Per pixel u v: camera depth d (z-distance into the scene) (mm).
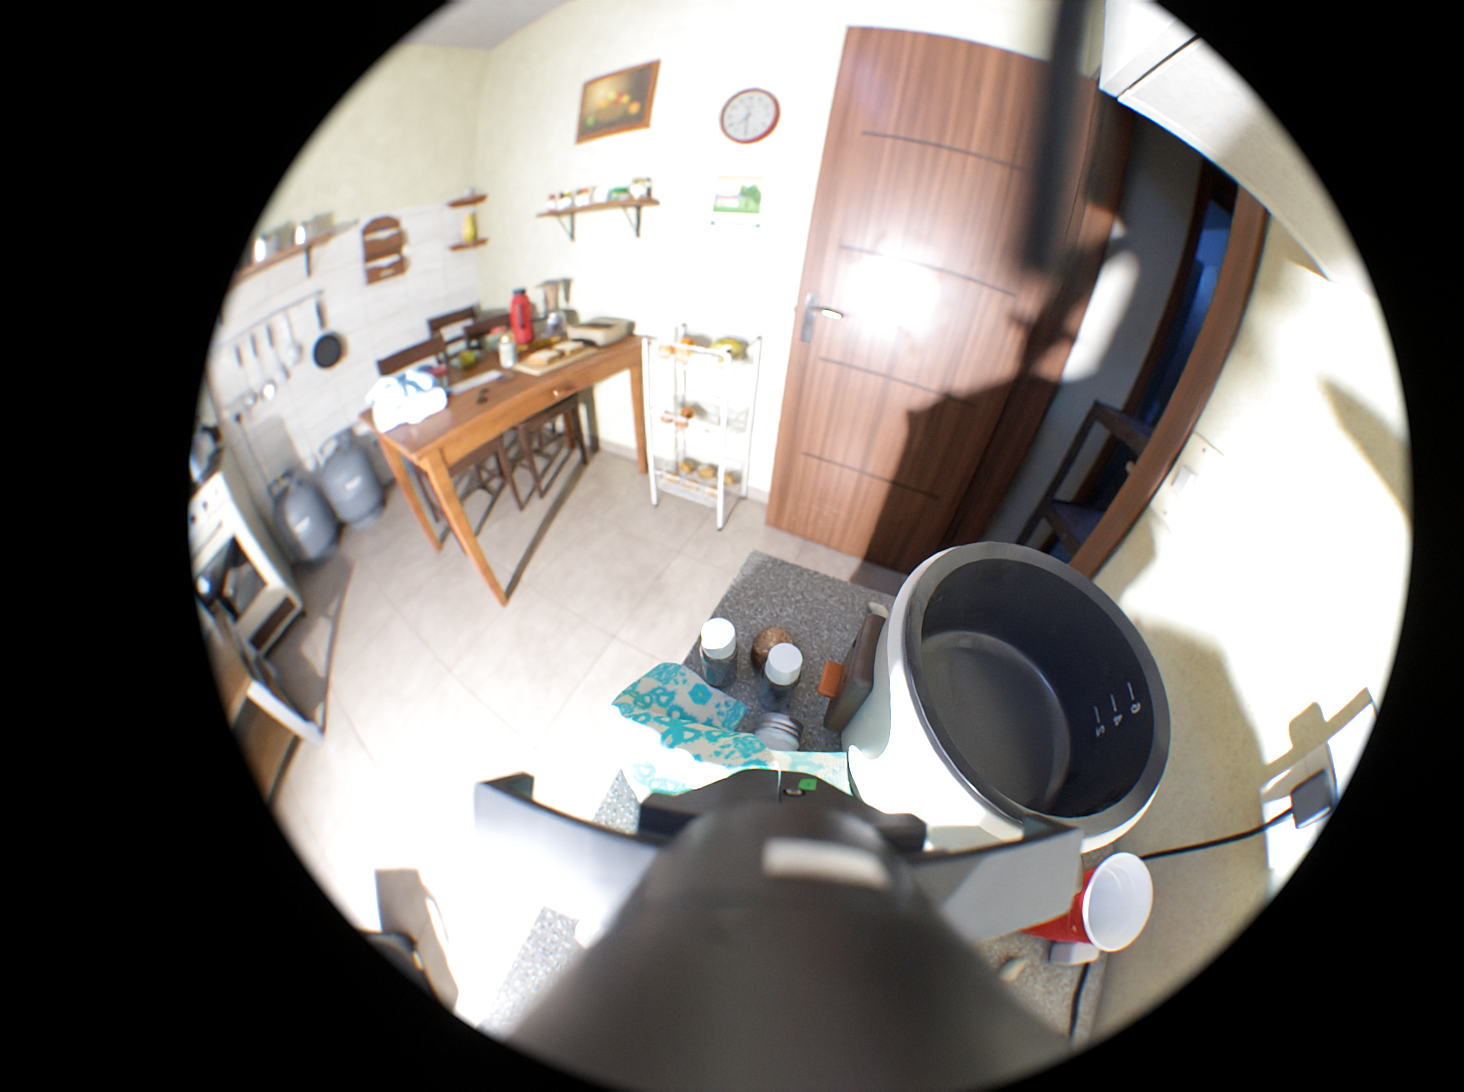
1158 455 366
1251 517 199
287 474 709
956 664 323
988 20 458
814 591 448
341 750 460
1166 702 171
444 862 423
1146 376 1009
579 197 1175
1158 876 128
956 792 141
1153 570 343
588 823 55
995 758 247
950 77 584
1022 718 278
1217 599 225
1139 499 394
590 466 1968
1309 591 111
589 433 2102
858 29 544
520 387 1013
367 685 691
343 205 521
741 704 321
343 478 992
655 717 229
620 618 1272
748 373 1583
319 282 617
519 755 786
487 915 365
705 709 310
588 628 1206
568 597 1287
